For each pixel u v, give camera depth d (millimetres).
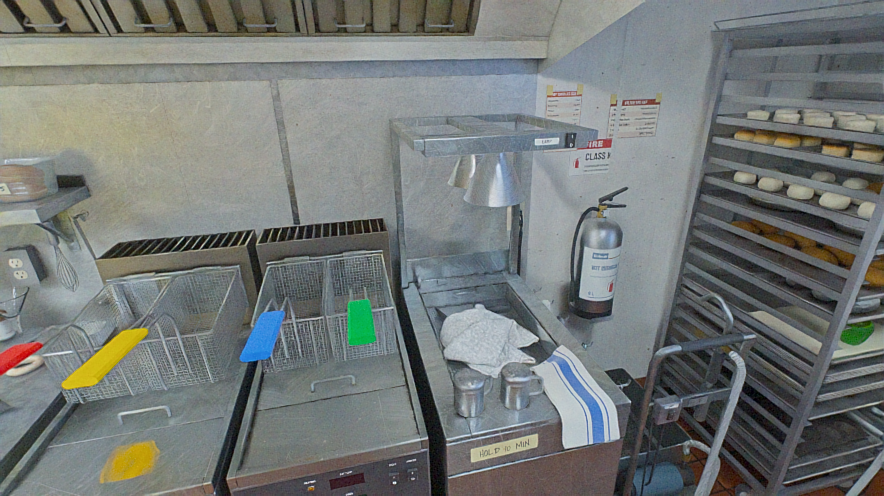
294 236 1438
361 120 1431
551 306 1915
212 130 1338
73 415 1004
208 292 1274
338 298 1405
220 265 1259
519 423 956
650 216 1857
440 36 1315
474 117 1386
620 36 1530
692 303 1866
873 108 1155
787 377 1485
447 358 1259
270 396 1051
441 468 1036
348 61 1352
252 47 1217
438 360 1168
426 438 904
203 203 1412
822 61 1757
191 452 898
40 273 1359
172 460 880
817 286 1347
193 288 1259
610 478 1104
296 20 1228
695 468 1893
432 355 1189
